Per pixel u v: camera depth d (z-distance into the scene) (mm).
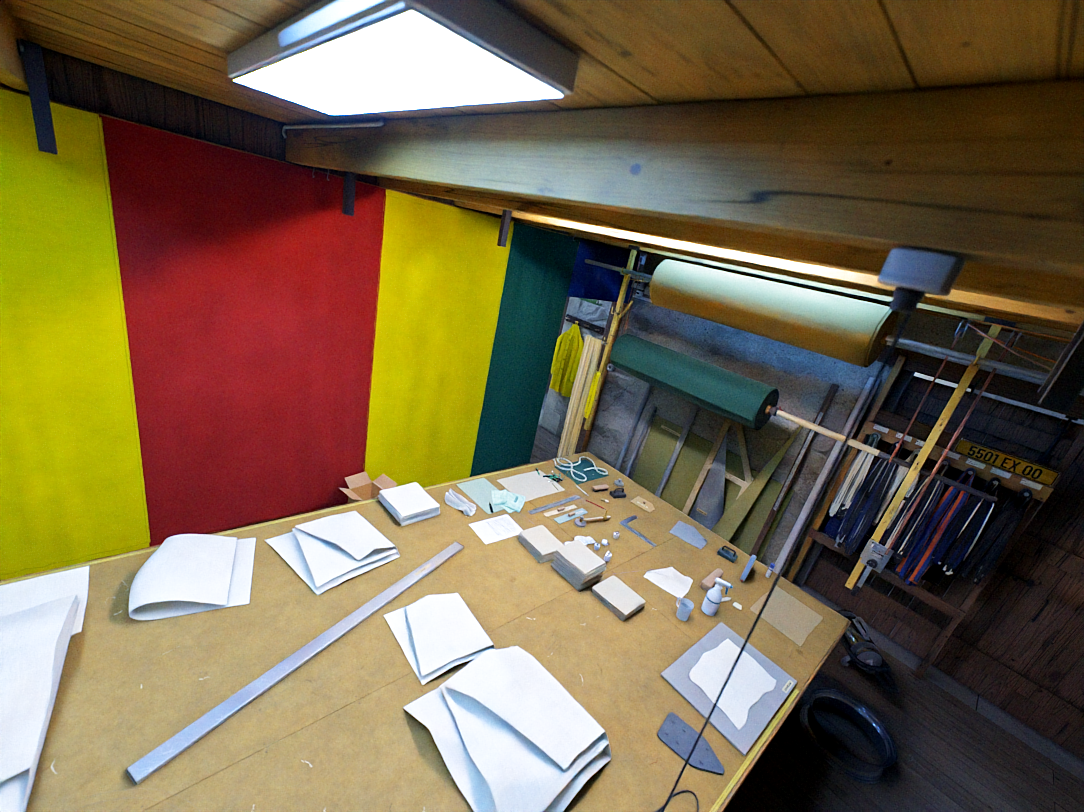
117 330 2516
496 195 2186
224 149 2506
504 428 4825
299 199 2830
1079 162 525
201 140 2454
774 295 2896
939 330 3381
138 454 2807
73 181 2204
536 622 2234
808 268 1775
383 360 3616
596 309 5781
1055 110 535
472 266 3805
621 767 1689
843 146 687
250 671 1721
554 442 6305
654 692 2014
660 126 906
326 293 3142
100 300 2425
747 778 2578
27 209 2151
